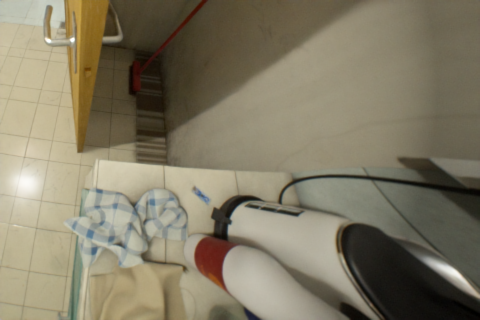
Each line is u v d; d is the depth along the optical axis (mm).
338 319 155
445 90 273
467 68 266
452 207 261
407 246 222
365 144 329
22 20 1886
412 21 302
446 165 248
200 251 317
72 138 1356
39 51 1709
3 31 1798
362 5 354
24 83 1541
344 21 380
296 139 469
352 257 195
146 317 278
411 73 295
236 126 720
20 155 1271
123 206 368
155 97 1568
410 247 221
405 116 294
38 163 1256
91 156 1306
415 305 179
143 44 1716
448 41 277
